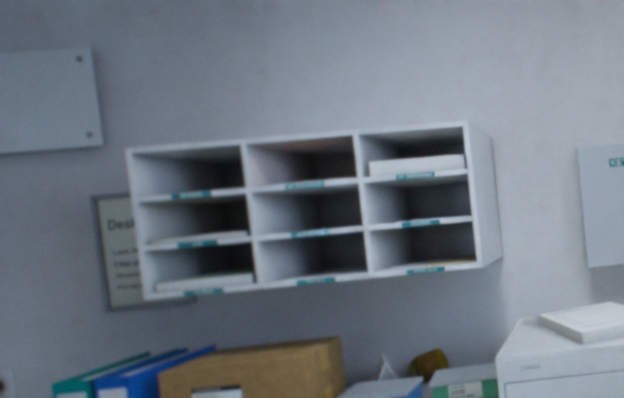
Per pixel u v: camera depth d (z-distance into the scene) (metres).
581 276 1.639
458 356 1.626
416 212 1.593
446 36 1.592
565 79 1.616
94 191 1.552
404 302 1.612
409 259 1.544
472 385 1.332
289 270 1.388
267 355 1.321
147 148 1.247
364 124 1.588
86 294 1.560
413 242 1.593
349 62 1.579
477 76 1.601
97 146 1.548
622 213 1.552
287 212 1.405
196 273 1.413
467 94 1.601
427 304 1.616
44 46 1.531
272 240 1.327
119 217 1.552
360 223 1.585
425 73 1.592
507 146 1.613
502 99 1.608
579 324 1.311
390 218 1.427
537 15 1.605
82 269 1.557
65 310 1.558
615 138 1.631
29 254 1.548
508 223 1.621
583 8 1.612
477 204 1.308
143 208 1.265
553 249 1.631
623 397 1.203
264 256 1.288
